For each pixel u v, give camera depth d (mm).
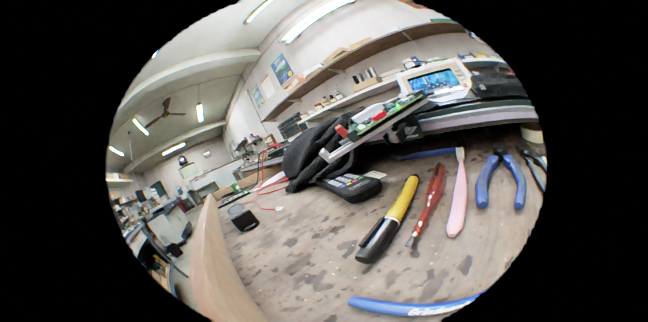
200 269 52
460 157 166
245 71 2163
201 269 52
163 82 861
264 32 1201
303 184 312
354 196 168
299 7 694
